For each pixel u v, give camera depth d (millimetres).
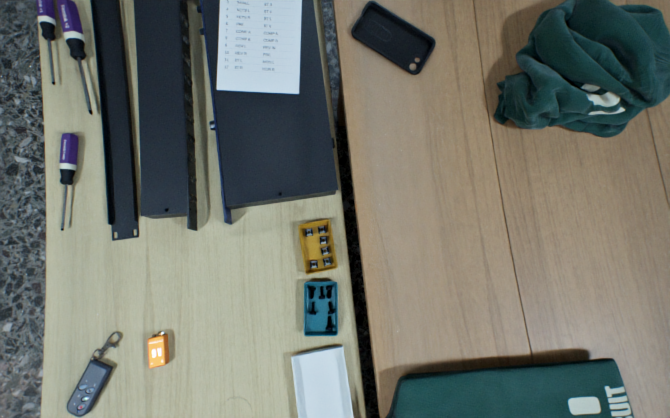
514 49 734
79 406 672
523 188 700
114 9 779
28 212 1471
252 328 703
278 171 700
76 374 692
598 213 694
